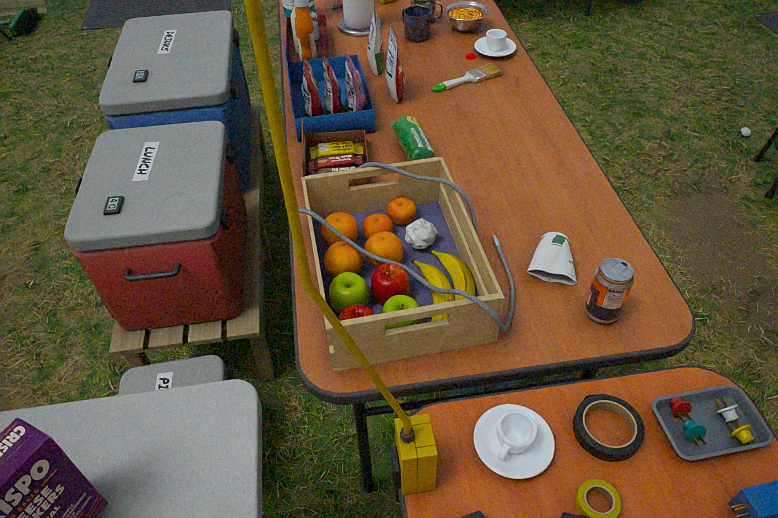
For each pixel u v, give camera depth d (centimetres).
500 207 135.2
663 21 357.5
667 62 324.2
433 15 196.9
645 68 320.4
